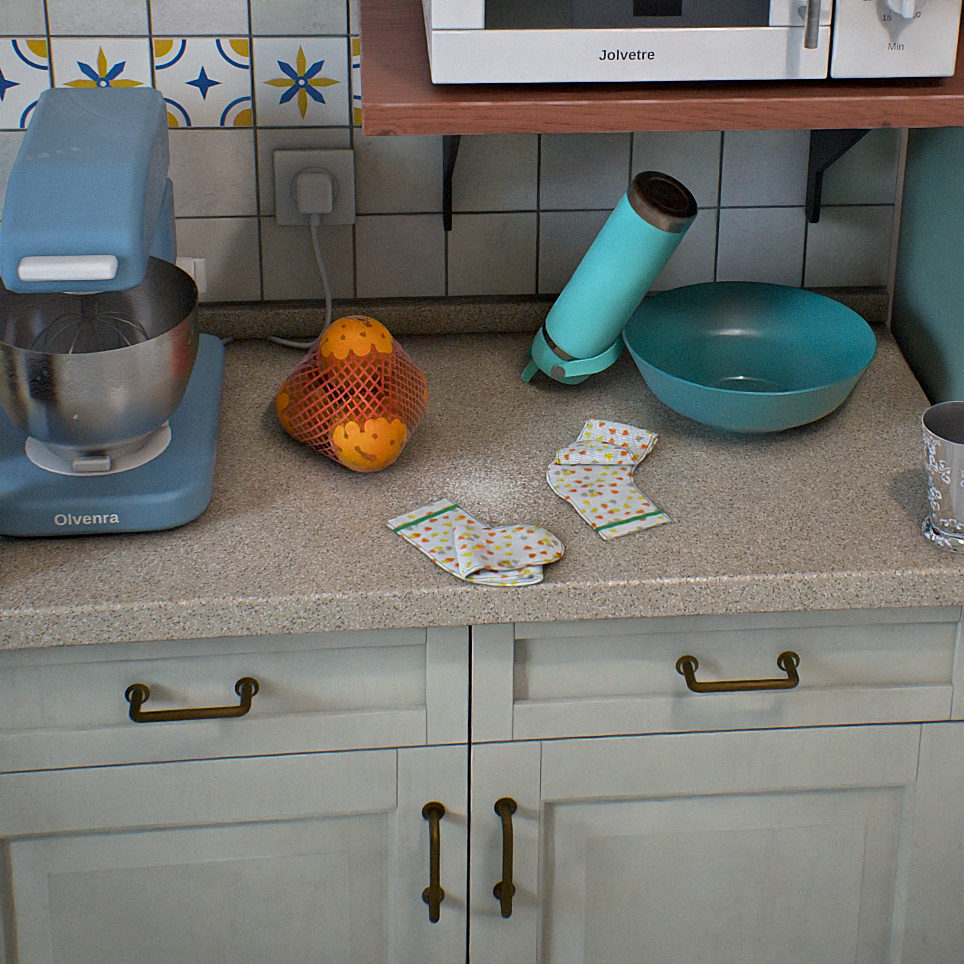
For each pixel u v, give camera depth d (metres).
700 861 2.045
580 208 2.273
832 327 2.200
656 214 2.028
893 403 2.184
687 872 2.049
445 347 2.274
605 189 2.267
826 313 2.210
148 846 1.967
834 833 2.051
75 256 1.797
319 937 2.027
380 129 1.784
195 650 1.883
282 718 1.923
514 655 1.935
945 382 2.161
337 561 1.879
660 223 2.033
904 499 2.006
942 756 2.027
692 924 2.075
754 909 2.076
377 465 1.999
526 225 2.273
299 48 2.164
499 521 1.948
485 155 2.235
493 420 2.126
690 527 1.947
